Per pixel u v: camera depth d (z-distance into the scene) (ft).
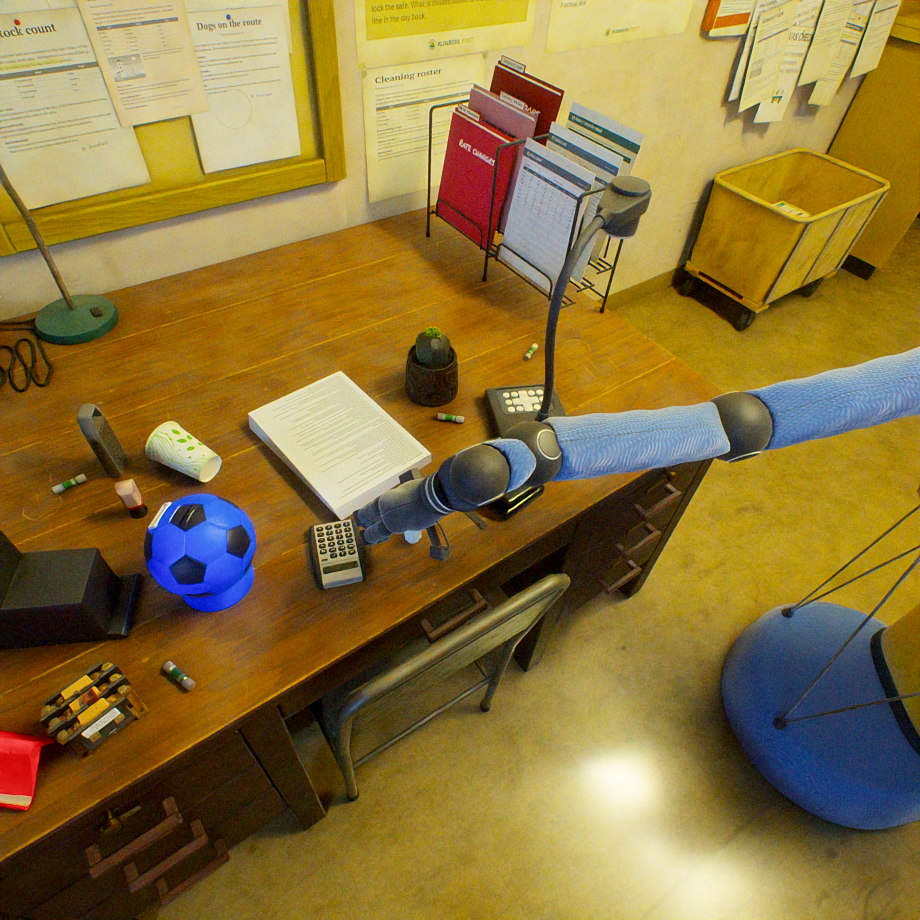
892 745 4.703
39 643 2.833
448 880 4.452
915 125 9.172
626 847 4.658
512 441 2.542
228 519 2.783
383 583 3.191
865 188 9.066
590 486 3.724
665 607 6.071
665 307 9.684
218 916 4.236
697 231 9.268
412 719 5.203
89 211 4.331
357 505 3.476
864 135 9.754
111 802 2.498
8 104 3.753
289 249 5.359
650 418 2.932
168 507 2.781
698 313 9.624
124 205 4.439
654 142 7.611
